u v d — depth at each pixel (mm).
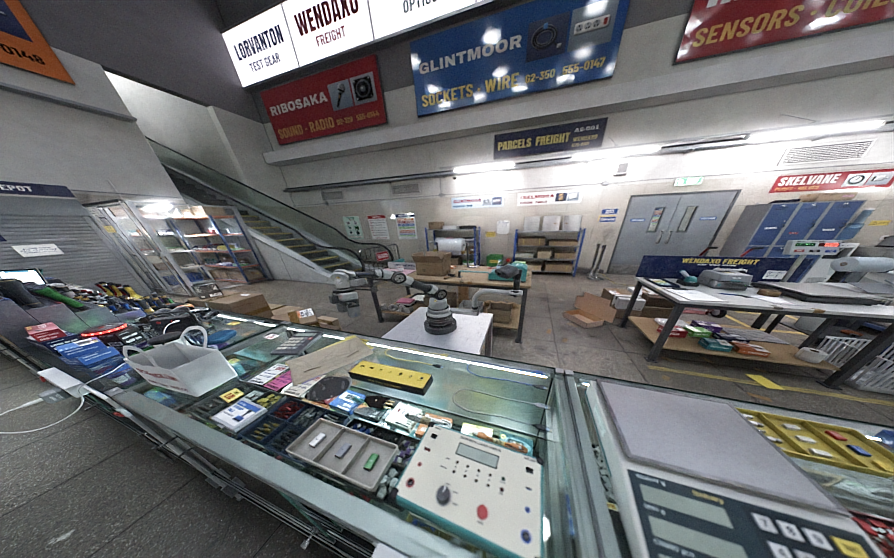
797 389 1455
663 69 3222
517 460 371
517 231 4634
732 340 1730
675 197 3859
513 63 3647
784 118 3090
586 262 4839
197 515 886
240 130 5318
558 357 1863
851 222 3351
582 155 3528
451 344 969
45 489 989
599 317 2434
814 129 2701
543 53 3483
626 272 4683
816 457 382
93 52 3511
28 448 1181
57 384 647
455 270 2452
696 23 2910
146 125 5723
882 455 394
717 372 1634
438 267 2142
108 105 3683
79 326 955
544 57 3501
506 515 301
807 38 2747
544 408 508
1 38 2890
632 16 3085
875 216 3252
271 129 5729
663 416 402
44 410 1435
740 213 3692
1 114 2968
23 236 2974
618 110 3534
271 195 6101
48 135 3265
